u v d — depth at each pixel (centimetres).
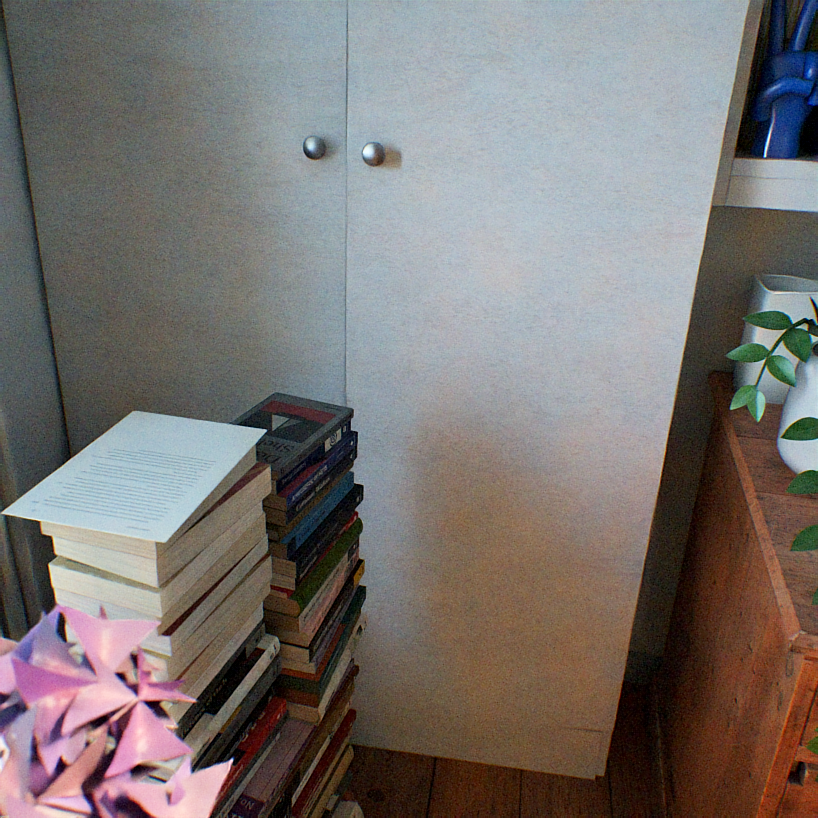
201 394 137.5
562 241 117.1
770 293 129.1
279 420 99.3
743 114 135.3
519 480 133.6
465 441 131.6
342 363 131.3
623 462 130.6
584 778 160.6
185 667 76.1
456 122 111.8
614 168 112.4
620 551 137.4
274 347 132.0
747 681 106.8
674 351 122.3
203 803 49.7
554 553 138.7
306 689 99.2
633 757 165.7
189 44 115.0
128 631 52.8
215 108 118.0
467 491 135.3
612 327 121.7
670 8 103.9
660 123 109.6
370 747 165.7
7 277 125.5
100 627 51.9
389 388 128.9
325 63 113.3
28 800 47.7
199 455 79.3
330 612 103.1
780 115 116.7
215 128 119.2
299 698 100.8
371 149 110.7
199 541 74.2
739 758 106.1
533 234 117.1
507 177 114.2
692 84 107.3
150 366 136.8
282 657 98.7
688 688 144.1
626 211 114.6
